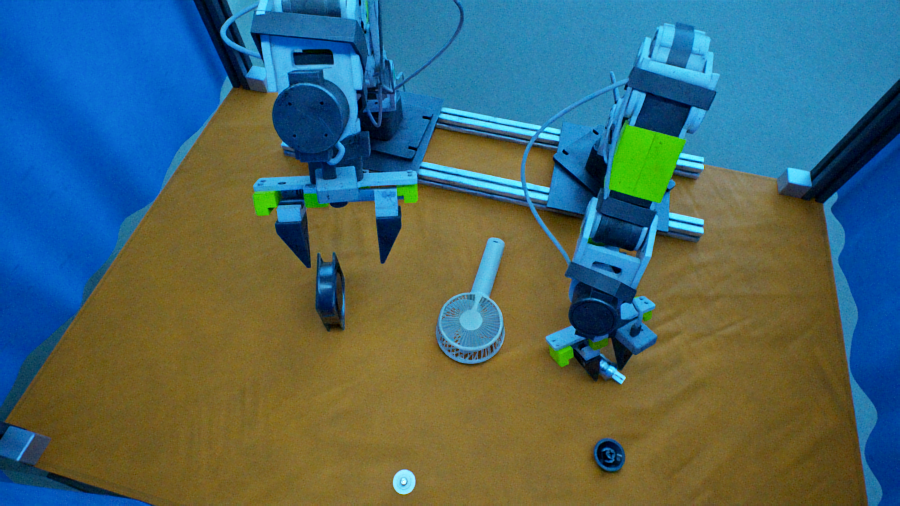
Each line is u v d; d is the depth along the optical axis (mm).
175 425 715
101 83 764
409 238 878
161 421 718
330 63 452
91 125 755
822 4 2545
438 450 702
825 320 807
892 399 708
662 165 569
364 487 677
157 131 910
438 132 1006
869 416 1504
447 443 707
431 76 2241
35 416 719
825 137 2079
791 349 782
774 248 876
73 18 702
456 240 877
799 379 758
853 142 811
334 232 883
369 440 708
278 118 407
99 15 745
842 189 926
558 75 2253
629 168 581
